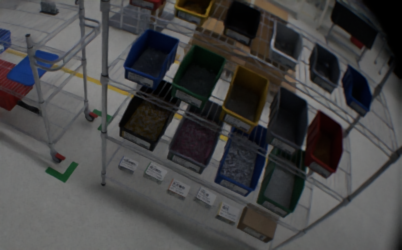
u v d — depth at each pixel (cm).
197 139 136.2
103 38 96.0
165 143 208.5
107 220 177.6
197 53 108.7
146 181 175.1
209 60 107.7
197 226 174.3
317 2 440.3
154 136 137.4
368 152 205.9
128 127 139.6
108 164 184.7
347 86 61.4
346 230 163.3
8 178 193.2
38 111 196.3
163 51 116.5
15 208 181.4
